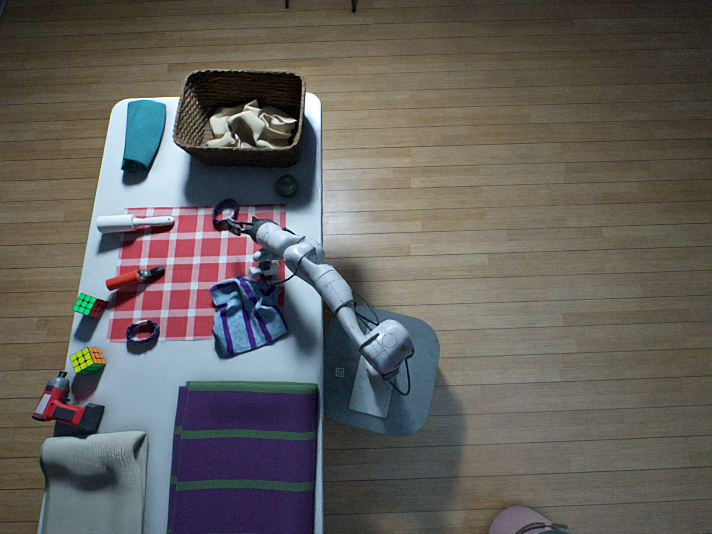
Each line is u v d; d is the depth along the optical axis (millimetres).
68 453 1029
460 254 2007
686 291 1941
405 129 2226
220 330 1129
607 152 2173
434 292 1951
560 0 2499
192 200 1294
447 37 2417
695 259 1989
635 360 1847
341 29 2442
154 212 1281
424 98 2287
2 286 1978
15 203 2113
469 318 1912
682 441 1743
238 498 1022
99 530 1007
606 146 2185
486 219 2062
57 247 2037
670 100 2271
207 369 1136
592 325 1897
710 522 1649
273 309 1144
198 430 1062
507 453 1736
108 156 1345
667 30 2423
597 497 1682
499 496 1687
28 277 1991
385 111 2263
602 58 2362
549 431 1761
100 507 1025
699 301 1926
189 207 1286
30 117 2274
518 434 1758
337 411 1514
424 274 1978
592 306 1924
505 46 2394
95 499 1031
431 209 2081
